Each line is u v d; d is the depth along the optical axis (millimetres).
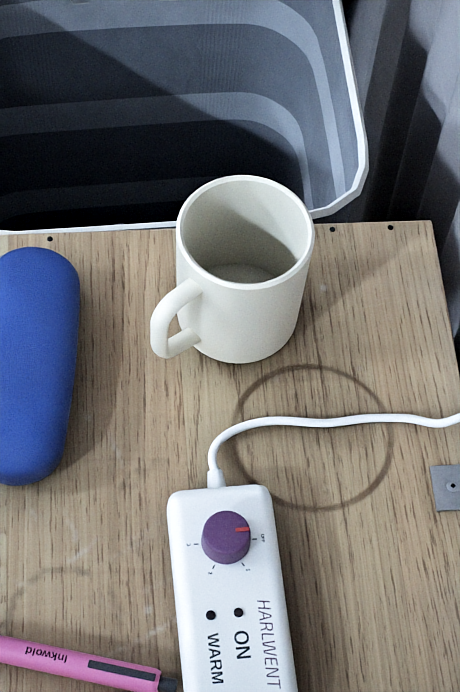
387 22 1286
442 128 1085
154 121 1334
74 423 840
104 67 1263
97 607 782
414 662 776
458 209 1043
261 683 738
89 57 1250
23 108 1292
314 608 789
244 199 838
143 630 777
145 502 816
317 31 1176
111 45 1241
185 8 1214
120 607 783
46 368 816
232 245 880
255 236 869
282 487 826
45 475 805
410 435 849
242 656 745
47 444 795
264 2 1210
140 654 770
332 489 827
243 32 1246
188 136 1360
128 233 912
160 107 1318
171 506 790
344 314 890
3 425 793
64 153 1356
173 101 1313
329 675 770
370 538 813
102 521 809
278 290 794
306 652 776
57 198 1419
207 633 750
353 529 815
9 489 816
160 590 789
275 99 1306
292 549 807
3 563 792
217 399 854
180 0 1205
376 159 1360
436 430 852
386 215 1395
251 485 800
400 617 789
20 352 817
